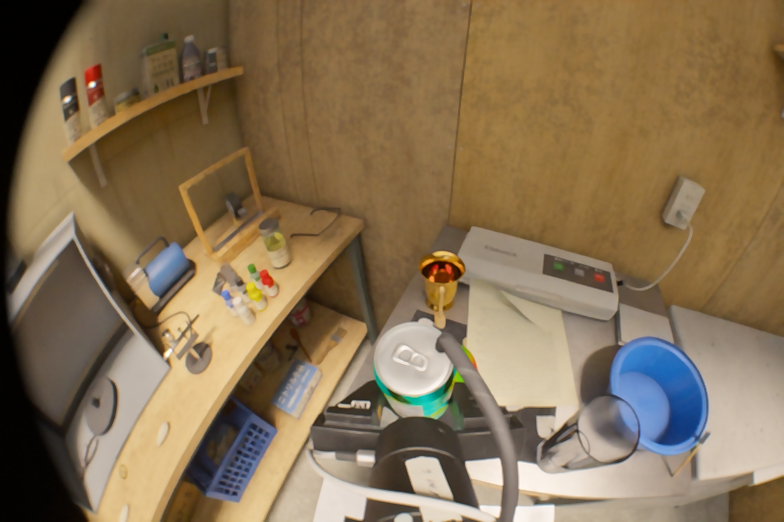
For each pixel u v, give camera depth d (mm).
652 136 496
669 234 619
